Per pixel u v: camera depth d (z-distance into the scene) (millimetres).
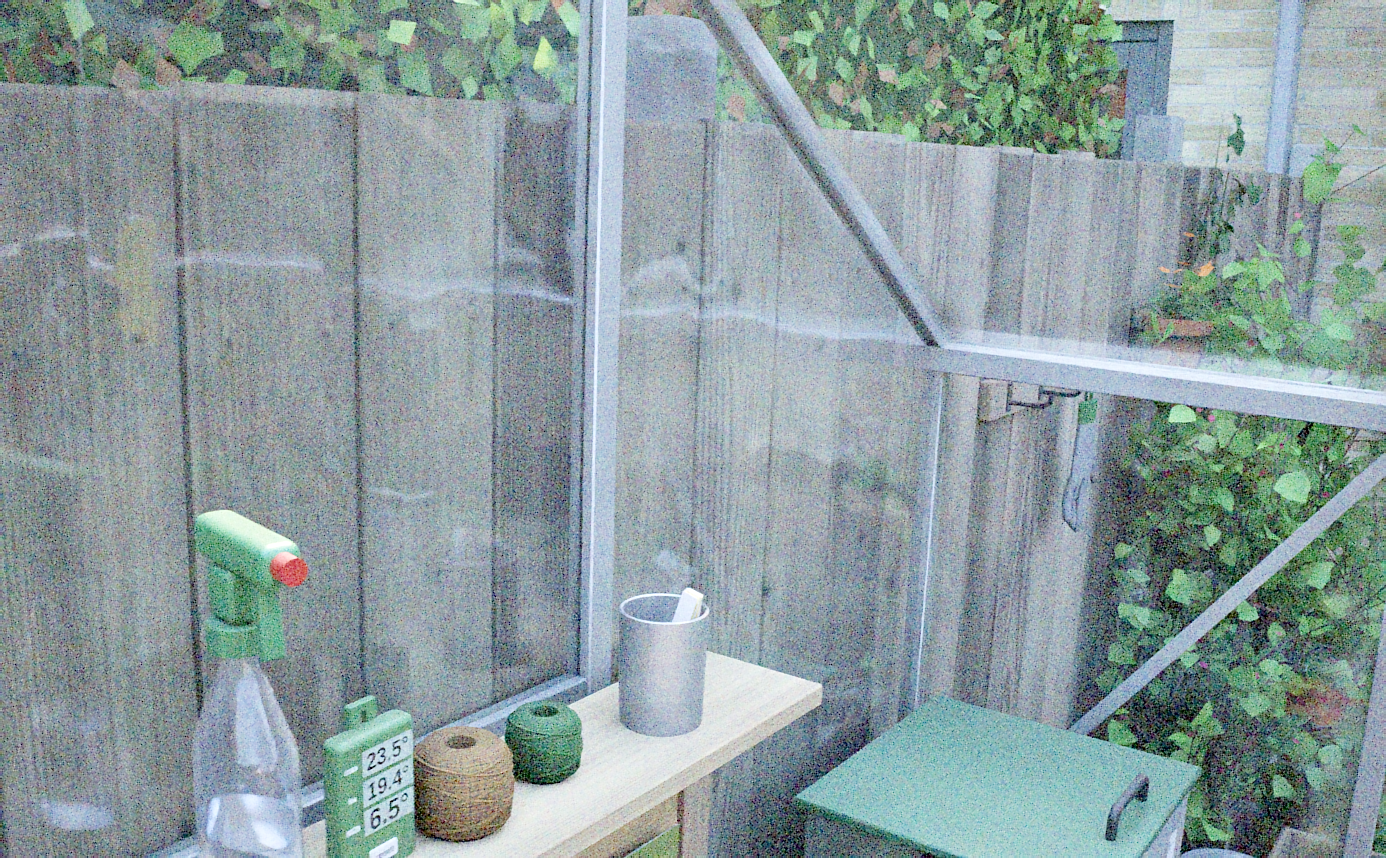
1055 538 2356
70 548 802
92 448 805
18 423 763
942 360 1697
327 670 991
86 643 820
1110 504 2613
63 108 757
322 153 917
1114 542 2680
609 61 1081
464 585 1103
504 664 1160
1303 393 1435
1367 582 2545
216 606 731
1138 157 2734
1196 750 2471
